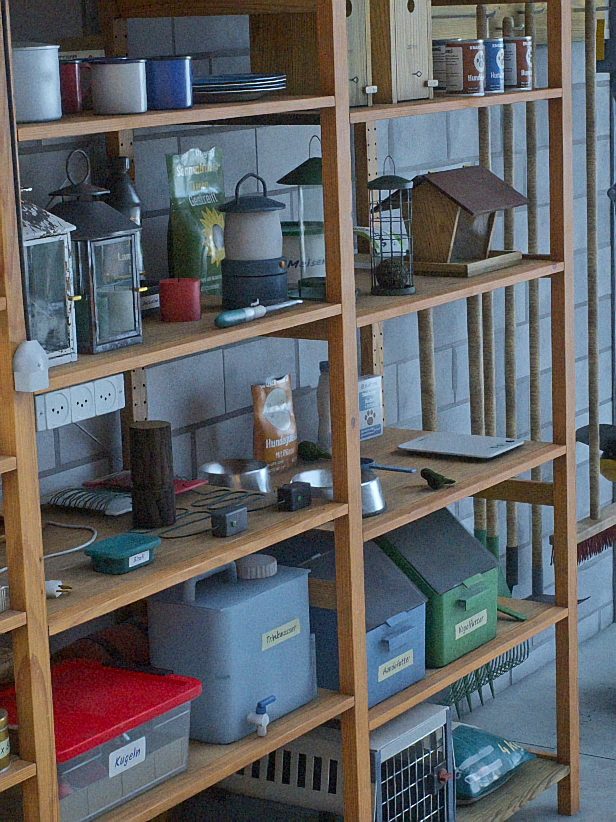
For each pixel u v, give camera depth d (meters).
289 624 3.597
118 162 3.674
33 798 2.994
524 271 4.138
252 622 3.502
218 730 3.474
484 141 4.680
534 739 4.973
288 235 3.958
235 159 4.166
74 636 3.855
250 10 3.576
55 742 3.119
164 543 3.408
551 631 5.540
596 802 4.573
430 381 4.739
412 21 3.845
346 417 3.607
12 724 3.030
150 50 3.909
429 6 3.892
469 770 4.269
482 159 4.689
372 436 4.482
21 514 2.908
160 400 4.020
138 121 3.060
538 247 5.158
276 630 3.565
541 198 5.297
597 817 4.489
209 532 3.468
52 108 2.987
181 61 3.191
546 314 5.374
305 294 3.841
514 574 5.219
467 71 3.967
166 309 3.420
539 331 5.199
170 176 3.793
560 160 4.231
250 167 4.212
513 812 4.268
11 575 2.938
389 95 3.809
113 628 3.739
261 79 3.375
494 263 4.163
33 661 2.954
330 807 3.895
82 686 3.374
